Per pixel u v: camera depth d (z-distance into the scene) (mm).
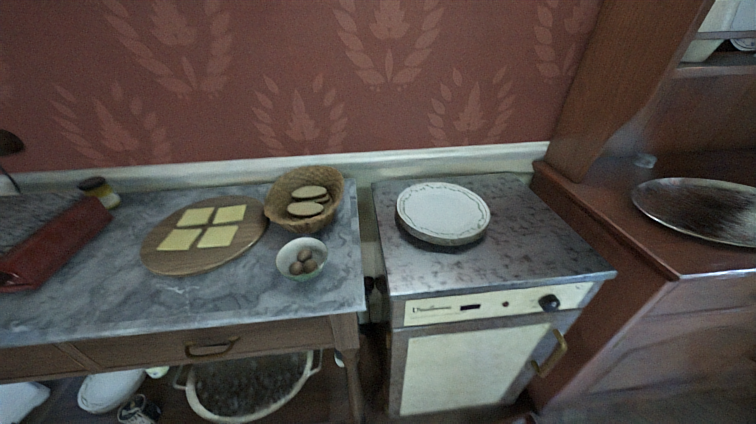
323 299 519
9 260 495
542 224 716
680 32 525
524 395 1136
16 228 544
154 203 794
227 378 1029
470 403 981
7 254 507
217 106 745
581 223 770
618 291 674
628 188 778
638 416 1071
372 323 1410
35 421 1094
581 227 771
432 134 859
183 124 764
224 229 653
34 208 600
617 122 661
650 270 596
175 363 596
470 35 708
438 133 859
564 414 1081
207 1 614
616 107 660
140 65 672
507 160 945
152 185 862
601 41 687
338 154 863
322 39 679
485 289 571
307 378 1027
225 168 834
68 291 545
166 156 812
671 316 660
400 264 612
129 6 605
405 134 850
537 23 708
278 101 754
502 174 934
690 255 567
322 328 577
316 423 914
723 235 610
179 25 634
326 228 689
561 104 845
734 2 536
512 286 575
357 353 700
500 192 843
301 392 989
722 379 1008
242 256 614
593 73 715
